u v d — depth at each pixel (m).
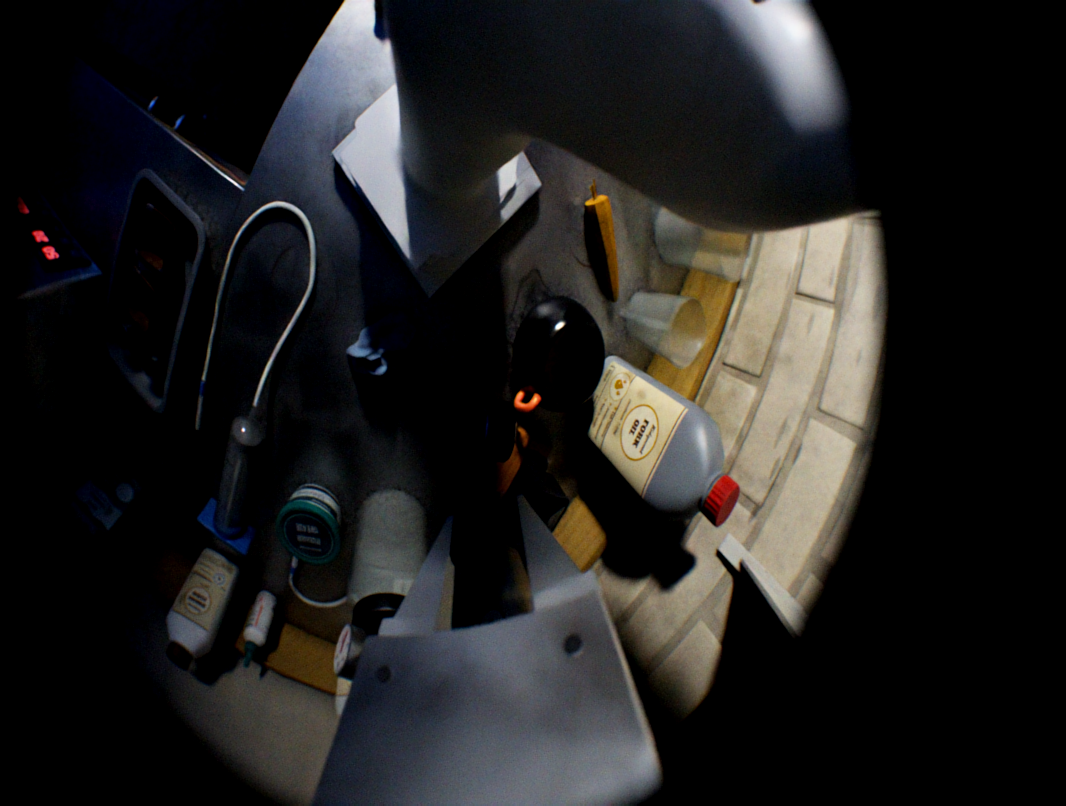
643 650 0.221
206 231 0.290
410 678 0.071
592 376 0.331
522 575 0.365
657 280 0.382
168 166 0.266
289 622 0.405
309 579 0.390
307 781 0.192
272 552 0.373
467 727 0.052
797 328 0.208
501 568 0.371
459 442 0.377
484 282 0.347
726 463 0.251
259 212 0.292
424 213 0.238
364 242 0.322
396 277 0.333
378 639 0.089
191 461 0.331
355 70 0.287
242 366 0.323
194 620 0.242
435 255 0.314
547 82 0.060
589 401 0.378
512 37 0.053
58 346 0.181
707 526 0.237
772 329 0.245
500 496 0.354
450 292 0.344
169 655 0.183
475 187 0.213
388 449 0.366
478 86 0.069
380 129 0.222
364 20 0.277
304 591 0.393
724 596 0.176
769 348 0.243
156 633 0.224
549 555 0.118
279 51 0.967
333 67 0.283
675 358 0.360
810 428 0.160
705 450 0.203
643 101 0.055
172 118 0.529
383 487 0.374
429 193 0.230
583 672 0.056
